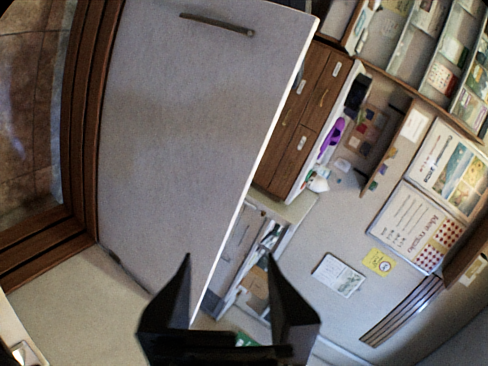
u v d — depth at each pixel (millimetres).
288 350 137
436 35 1260
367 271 2162
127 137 672
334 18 1232
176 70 521
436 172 1639
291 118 1537
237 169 541
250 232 1884
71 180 943
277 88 440
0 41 477
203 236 662
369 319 2295
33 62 669
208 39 460
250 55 437
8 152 766
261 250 2171
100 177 815
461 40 1183
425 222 1788
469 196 1542
